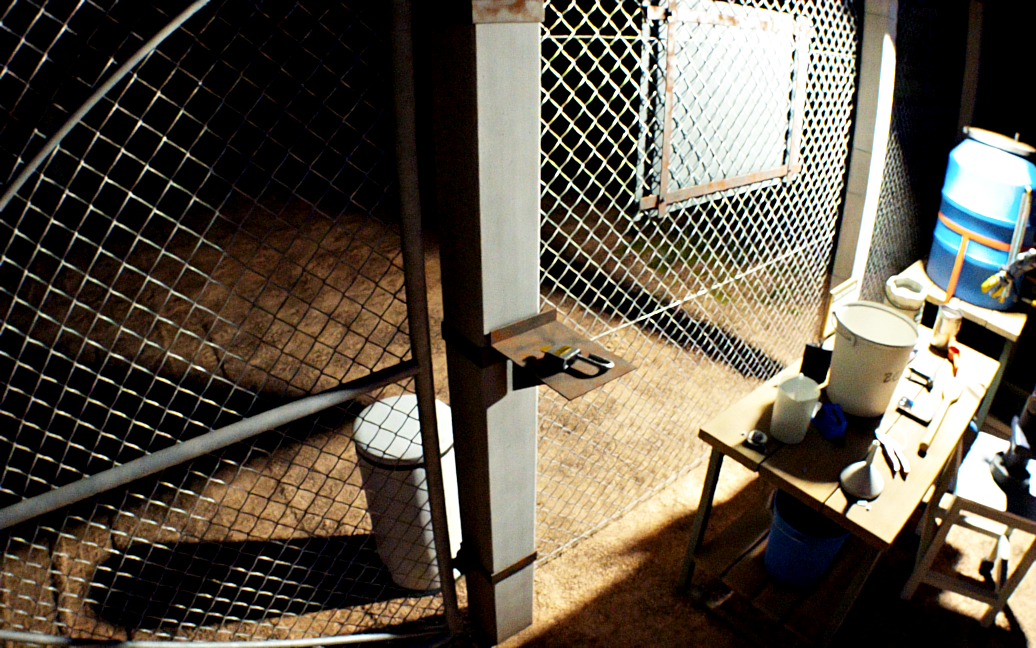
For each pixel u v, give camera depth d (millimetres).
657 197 1631
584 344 1252
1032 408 1352
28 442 2469
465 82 1024
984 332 3045
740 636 1727
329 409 2845
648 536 2150
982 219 2057
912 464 1389
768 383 1755
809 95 14003
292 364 3191
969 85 3163
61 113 18935
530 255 1236
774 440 1522
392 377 1215
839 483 1359
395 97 1002
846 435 1519
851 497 1311
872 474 1307
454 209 1177
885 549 1178
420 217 1116
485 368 1277
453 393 1417
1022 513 1332
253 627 1751
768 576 1684
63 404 2782
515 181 1143
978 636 1512
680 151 1637
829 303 1862
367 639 1478
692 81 1573
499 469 1426
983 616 1497
